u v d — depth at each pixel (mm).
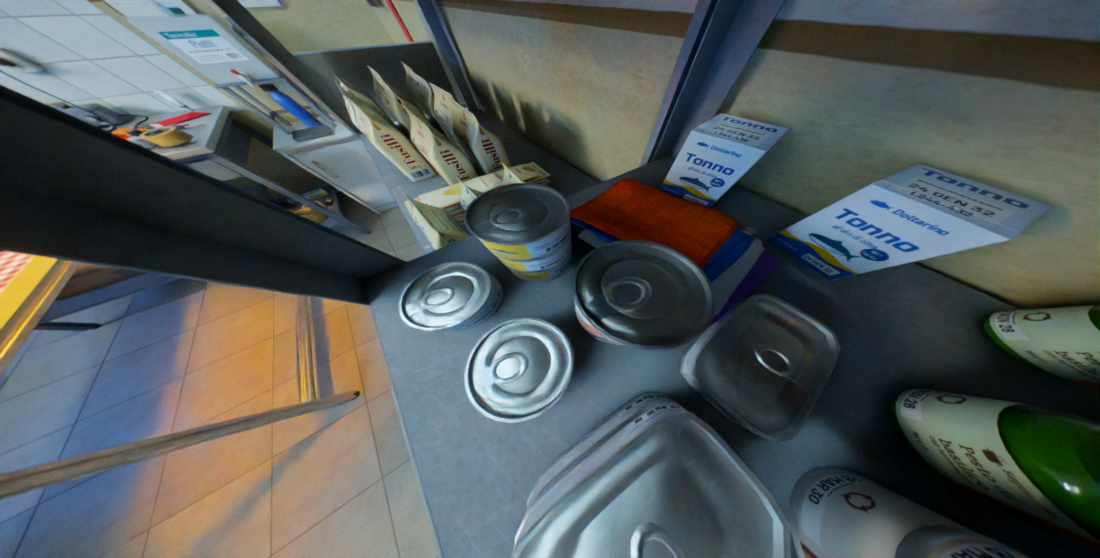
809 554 103
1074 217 154
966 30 142
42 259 558
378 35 1307
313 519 761
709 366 142
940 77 158
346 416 943
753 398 131
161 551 719
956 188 148
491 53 593
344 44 1266
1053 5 122
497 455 130
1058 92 134
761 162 278
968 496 119
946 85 158
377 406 964
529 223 135
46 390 1007
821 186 248
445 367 160
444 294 168
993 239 124
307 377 872
